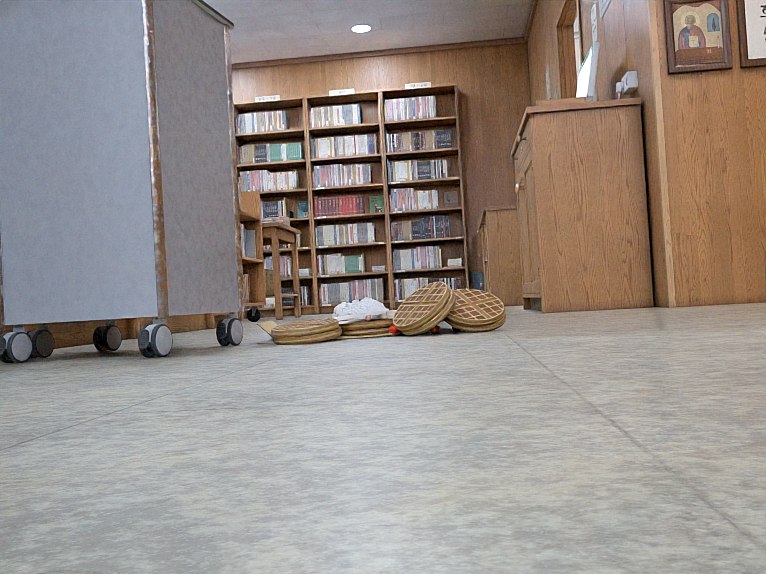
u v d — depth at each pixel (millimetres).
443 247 7757
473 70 7777
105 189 1667
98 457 504
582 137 3282
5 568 287
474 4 6771
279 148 7677
